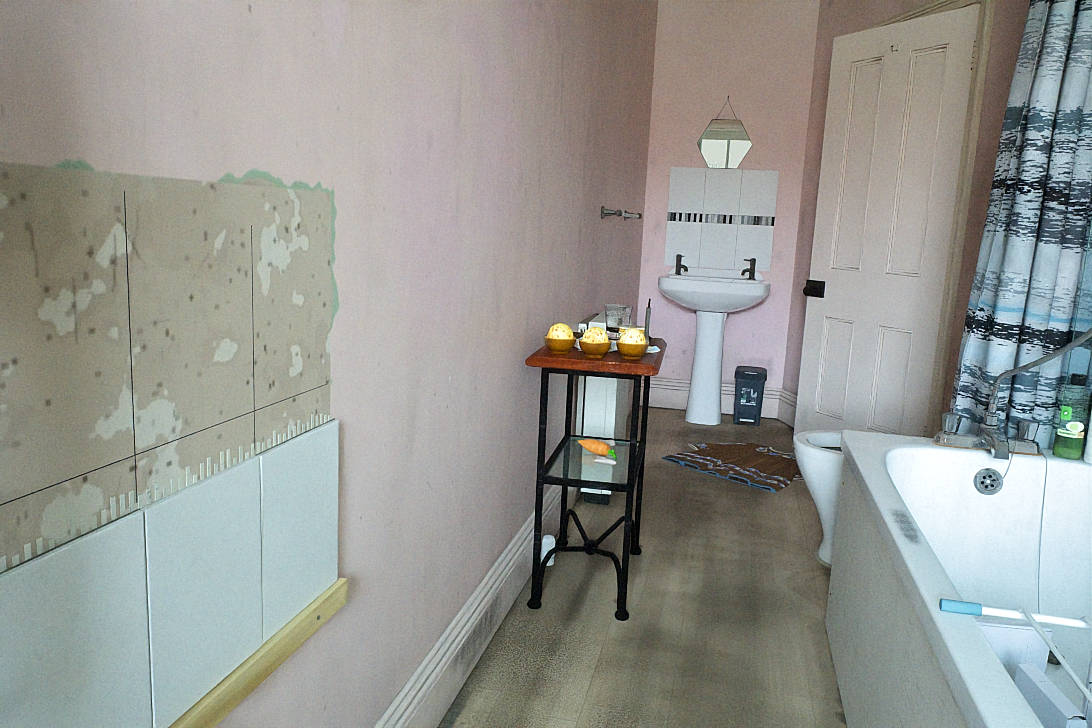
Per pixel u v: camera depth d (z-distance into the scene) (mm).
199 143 864
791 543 2907
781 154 4610
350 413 1266
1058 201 2079
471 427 1878
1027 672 1399
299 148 1058
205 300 896
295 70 1033
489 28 1765
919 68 3459
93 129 723
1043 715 1337
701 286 4371
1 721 669
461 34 1601
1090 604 1980
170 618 868
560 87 2461
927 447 2109
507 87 1930
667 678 1999
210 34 867
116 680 796
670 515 3130
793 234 4662
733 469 3729
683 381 4922
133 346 794
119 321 773
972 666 1026
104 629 774
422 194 1475
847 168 3824
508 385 2164
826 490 2638
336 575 1244
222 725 997
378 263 1319
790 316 4721
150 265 807
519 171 2094
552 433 2773
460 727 1768
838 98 3841
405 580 1553
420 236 1482
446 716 1804
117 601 788
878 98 3638
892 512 1587
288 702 1151
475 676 1967
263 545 1036
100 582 764
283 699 1137
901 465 2092
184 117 838
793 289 4690
